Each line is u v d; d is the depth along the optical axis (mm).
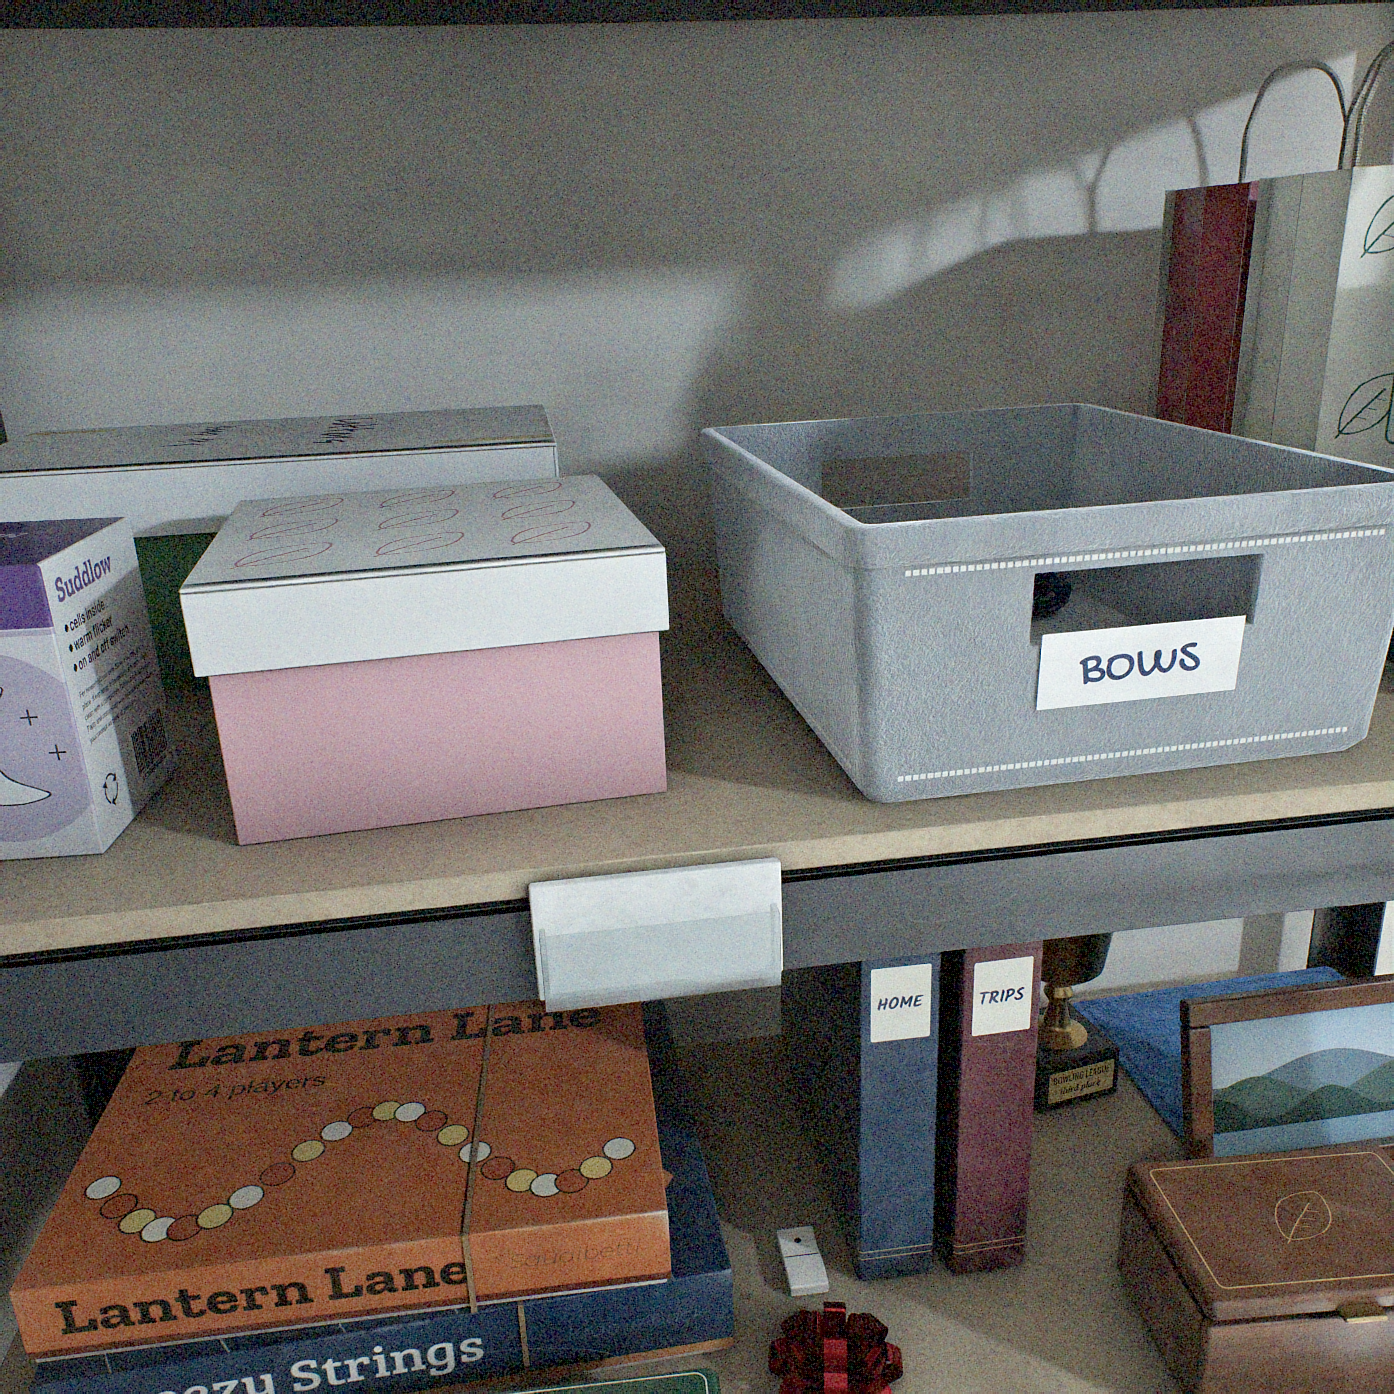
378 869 444
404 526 510
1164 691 478
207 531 617
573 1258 662
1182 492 624
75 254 772
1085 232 859
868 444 709
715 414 863
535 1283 665
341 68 760
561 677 472
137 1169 708
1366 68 851
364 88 766
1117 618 678
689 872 442
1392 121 866
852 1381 675
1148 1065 925
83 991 428
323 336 809
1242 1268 642
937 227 843
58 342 787
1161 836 472
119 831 478
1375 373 628
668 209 814
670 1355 697
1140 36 822
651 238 818
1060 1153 846
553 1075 772
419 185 788
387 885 434
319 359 813
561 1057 789
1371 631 486
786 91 801
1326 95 853
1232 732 492
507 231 804
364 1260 647
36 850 462
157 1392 647
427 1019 835
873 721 461
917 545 433
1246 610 578
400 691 460
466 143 784
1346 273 610
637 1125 725
